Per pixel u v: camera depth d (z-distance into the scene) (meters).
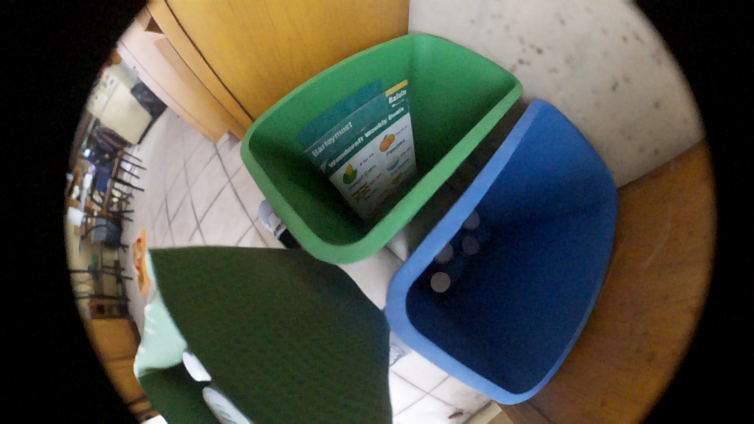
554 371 0.101
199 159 0.697
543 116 0.211
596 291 0.121
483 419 0.340
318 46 0.200
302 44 0.178
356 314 0.168
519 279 0.291
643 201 0.101
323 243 0.141
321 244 0.141
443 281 0.514
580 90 0.144
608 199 0.167
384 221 0.146
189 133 0.780
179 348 0.075
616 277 0.115
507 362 0.163
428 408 0.421
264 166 0.179
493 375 0.133
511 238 0.436
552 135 0.224
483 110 0.302
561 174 0.258
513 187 0.391
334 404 0.065
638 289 0.067
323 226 0.199
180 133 0.802
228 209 0.613
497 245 0.482
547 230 0.307
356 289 0.225
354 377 0.091
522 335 0.185
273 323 0.092
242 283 0.096
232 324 0.070
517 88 0.195
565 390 0.077
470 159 0.530
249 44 0.119
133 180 0.756
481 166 0.515
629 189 0.141
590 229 0.186
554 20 0.082
